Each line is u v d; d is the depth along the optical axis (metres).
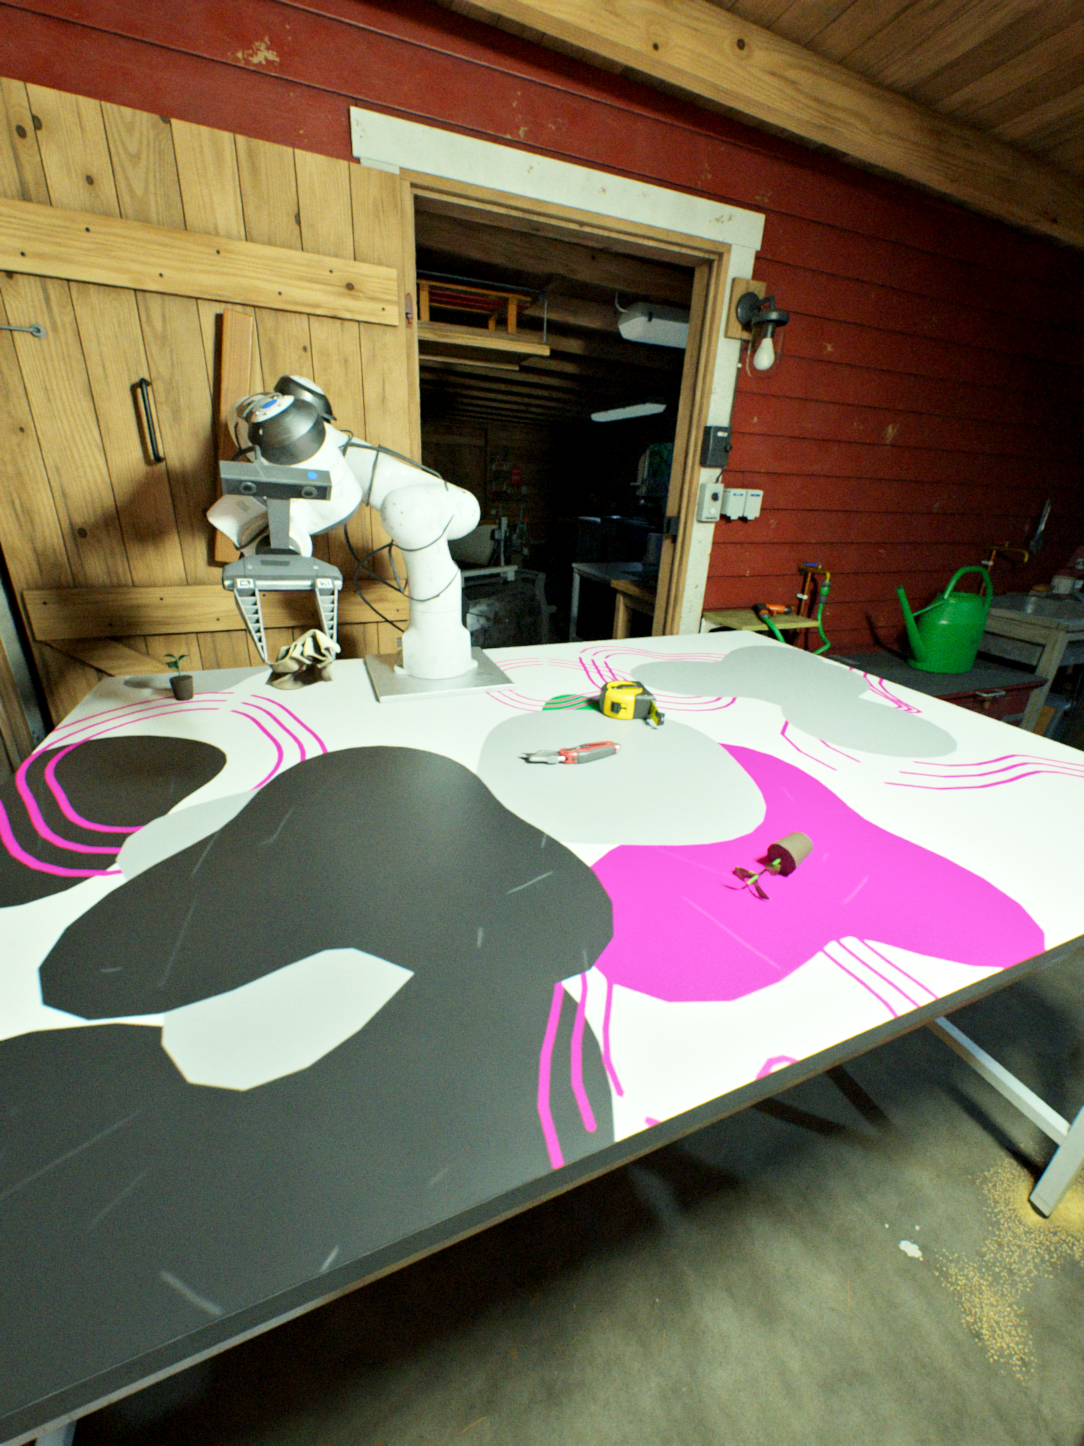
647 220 1.571
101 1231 0.322
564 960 0.517
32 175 1.085
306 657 0.604
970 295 2.068
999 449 2.400
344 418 1.433
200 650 1.486
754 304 1.704
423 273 2.848
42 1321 0.288
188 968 0.492
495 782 0.813
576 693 1.166
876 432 2.132
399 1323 0.923
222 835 0.671
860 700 1.196
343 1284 0.321
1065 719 2.695
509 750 0.911
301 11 1.197
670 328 2.666
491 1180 0.353
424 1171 0.356
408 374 1.489
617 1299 0.961
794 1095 1.297
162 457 1.301
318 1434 0.814
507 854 0.659
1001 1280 1.005
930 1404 0.865
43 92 1.055
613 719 1.047
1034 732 2.752
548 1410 0.844
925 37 1.257
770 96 1.321
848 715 1.113
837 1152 1.189
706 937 0.551
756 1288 0.982
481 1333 0.917
